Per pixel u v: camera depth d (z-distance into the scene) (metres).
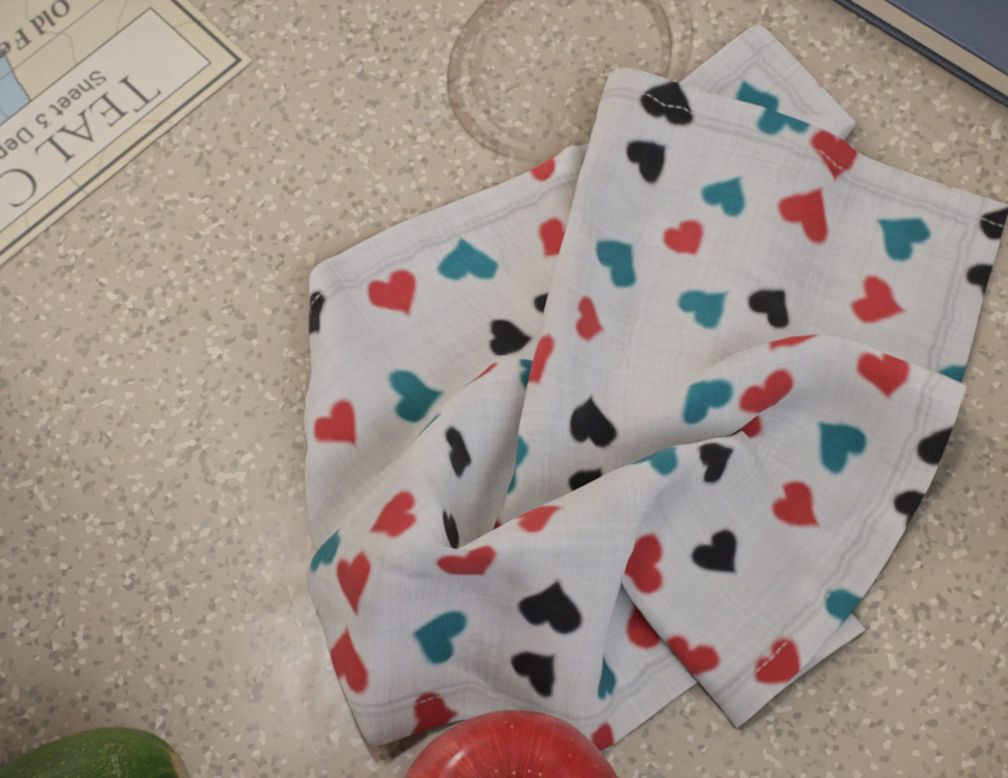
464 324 0.611
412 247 0.621
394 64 0.650
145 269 0.619
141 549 0.582
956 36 0.637
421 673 0.553
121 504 0.588
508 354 0.607
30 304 0.613
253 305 0.614
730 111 0.631
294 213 0.627
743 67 0.650
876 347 0.611
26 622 0.573
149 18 0.655
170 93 0.643
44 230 0.623
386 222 0.627
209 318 0.612
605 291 0.604
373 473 0.589
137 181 0.631
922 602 0.580
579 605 0.540
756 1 0.662
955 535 0.588
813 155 0.627
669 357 0.595
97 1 0.657
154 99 0.642
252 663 0.569
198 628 0.573
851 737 0.564
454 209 0.627
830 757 0.561
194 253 0.621
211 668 0.568
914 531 0.589
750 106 0.631
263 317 0.613
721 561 0.573
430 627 0.550
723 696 0.561
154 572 0.579
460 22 0.657
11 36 0.651
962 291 0.619
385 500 0.548
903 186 0.634
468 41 0.654
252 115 0.641
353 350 0.595
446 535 0.546
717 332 0.600
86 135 0.637
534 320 0.608
